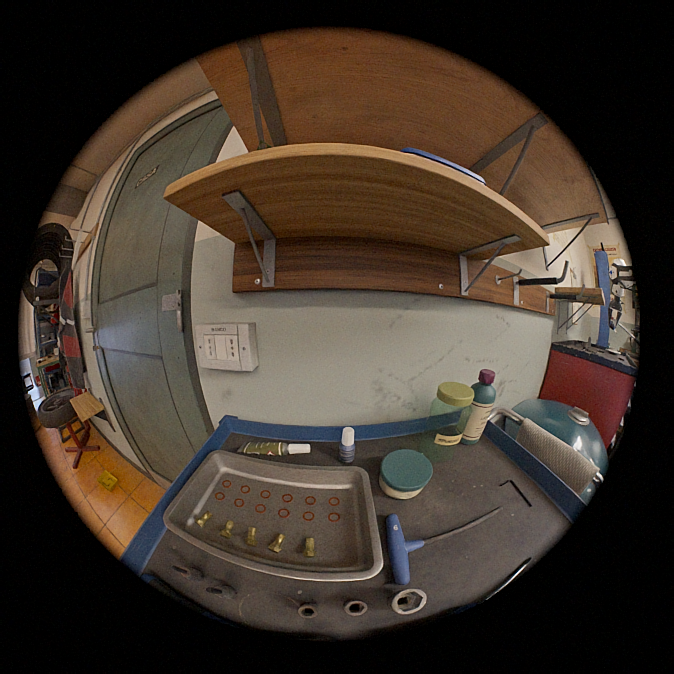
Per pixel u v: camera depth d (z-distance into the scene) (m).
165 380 0.324
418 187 0.109
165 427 0.352
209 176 0.081
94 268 0.238
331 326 0.294
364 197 0.141
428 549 0.064
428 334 0.298
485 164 0.153
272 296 0.284
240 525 0.102
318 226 0.217
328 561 0.070
